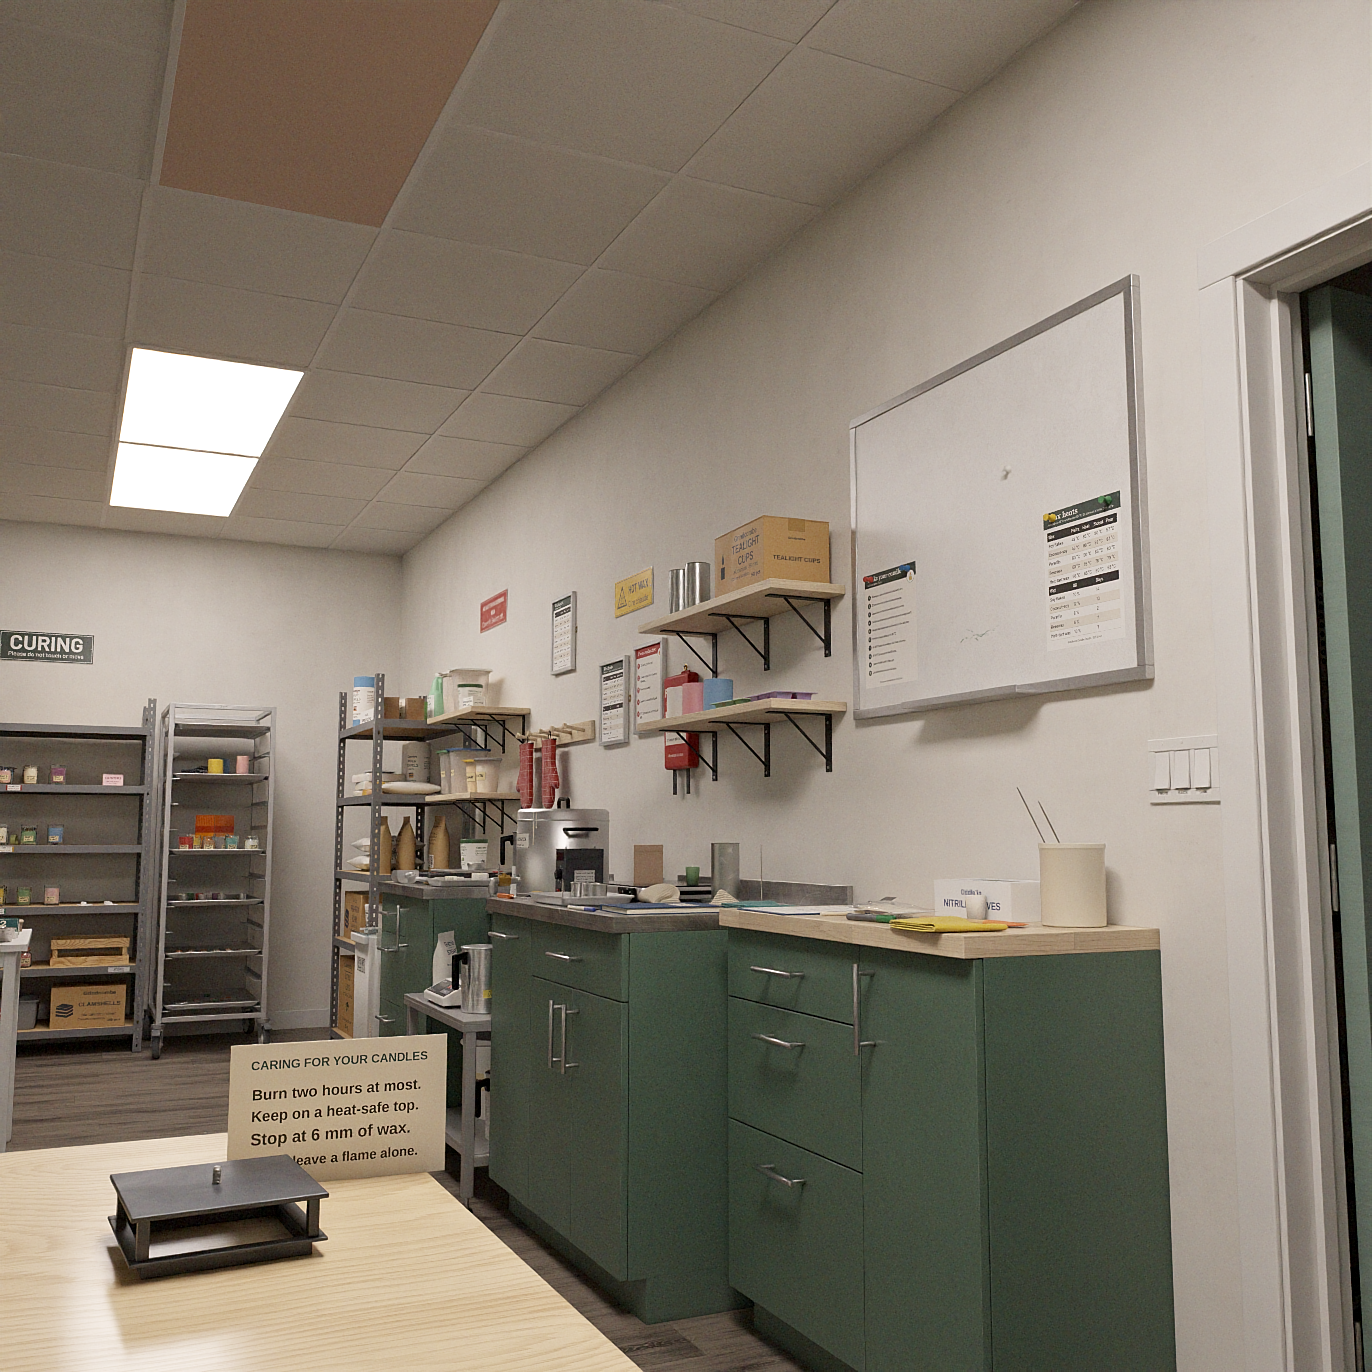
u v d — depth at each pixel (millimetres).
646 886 3588
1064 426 2632
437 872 5211
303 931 7507
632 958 3014
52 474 6176
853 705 3280
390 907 5108
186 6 2661
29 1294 652
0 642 6995
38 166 3326
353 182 3380
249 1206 695
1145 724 2418
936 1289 2237
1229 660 2235
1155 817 2386
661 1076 3016
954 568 2939
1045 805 2654
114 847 6669
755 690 3796
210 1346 586
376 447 5740
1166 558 2391
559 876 4235
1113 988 2305
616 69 2902
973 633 2866
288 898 7490
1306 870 2168
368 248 3790
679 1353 2783
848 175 3367
